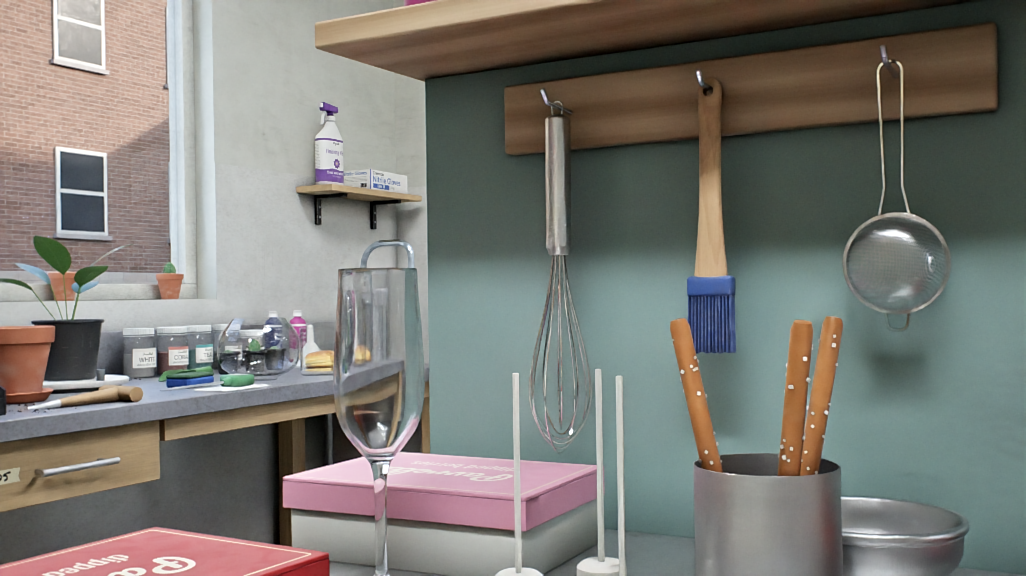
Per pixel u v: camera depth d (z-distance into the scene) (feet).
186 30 10.006
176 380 7.531
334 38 2.715
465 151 3.071
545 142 2.761
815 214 2.569
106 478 6.435
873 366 2.502
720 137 2.547
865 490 2.511
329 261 11.409
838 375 2.542
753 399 2.646
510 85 2.995
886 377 2.487
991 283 2.376
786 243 2.604
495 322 3.020
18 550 8.094
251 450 10.311
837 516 1.816
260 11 10.549
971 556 2.397
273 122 10.683
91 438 6.344
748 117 2.595
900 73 2.344
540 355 2.947
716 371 2.693
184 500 9.550
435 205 3.123
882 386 2.492
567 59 2.908
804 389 1.742
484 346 3.039
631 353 2.810
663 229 2.765
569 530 2.501
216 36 10.013
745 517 1.775
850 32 2.529
